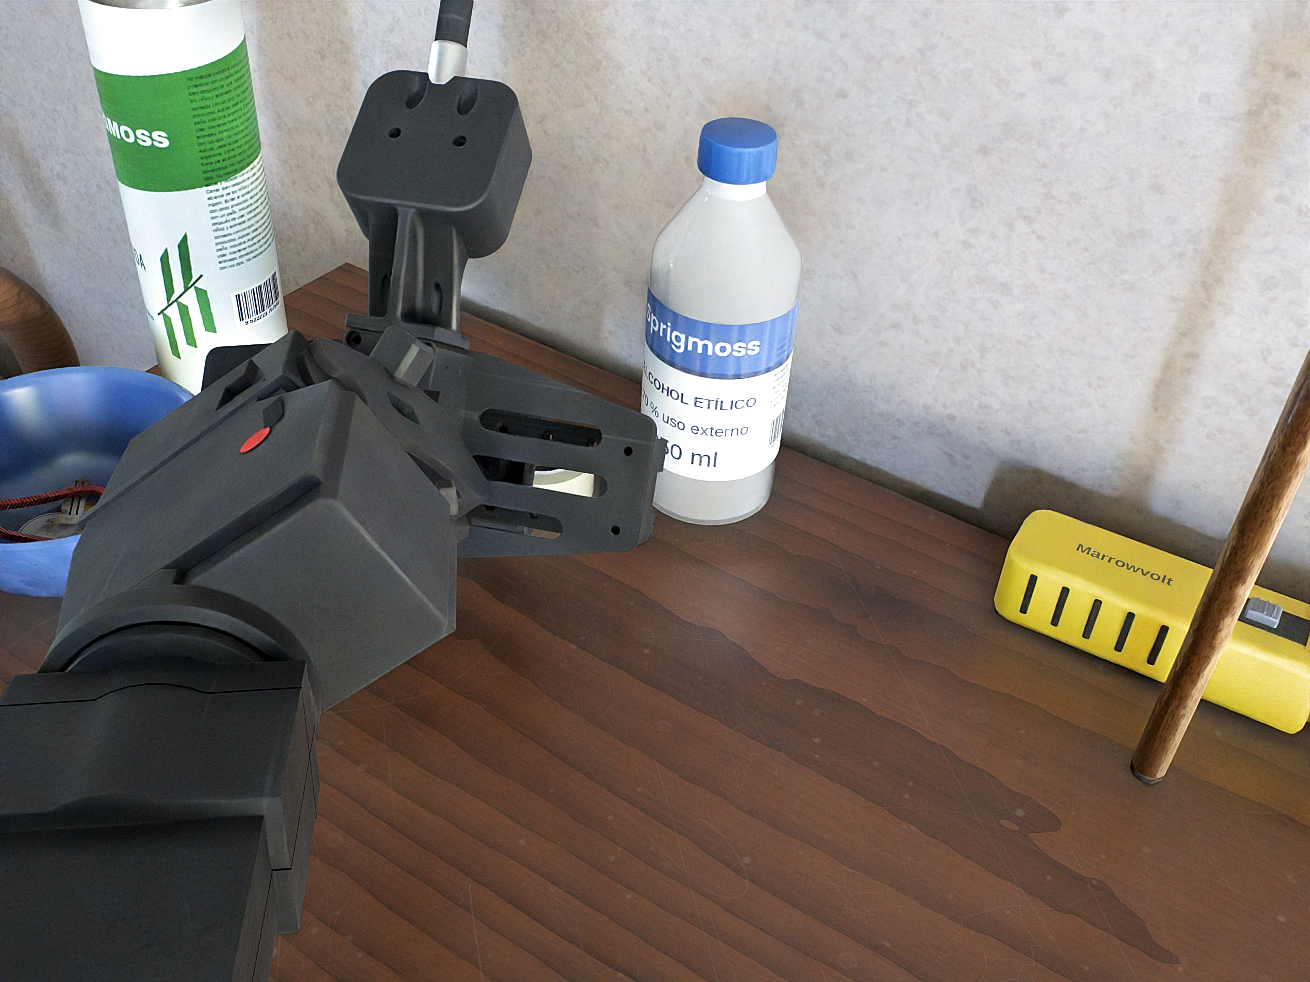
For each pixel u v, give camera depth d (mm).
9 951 161
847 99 499
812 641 488
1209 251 451
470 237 377
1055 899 406
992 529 564
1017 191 480
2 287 528
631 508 397
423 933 385
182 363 553
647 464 396
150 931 164
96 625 207
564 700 459
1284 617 459
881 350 549
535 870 404
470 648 476
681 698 462
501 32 576
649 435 396
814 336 565
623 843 413
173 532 228
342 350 313
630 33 539
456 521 362
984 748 452
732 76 522
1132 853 421
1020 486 545
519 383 403
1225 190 438
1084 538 489
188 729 194
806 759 444
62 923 165
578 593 502
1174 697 418
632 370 637
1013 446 537
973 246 501
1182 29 420
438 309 385
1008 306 505
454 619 233
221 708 200
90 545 253
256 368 297
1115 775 446
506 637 481
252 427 251
